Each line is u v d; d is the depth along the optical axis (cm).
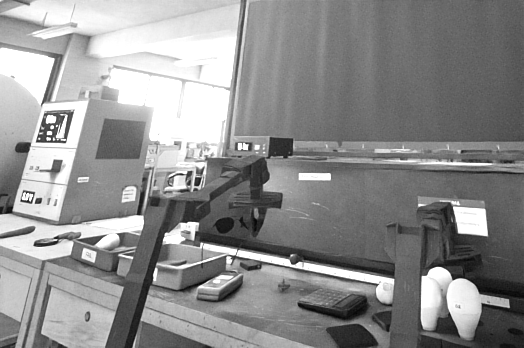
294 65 186.2
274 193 109.0
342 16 182.5
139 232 163.4
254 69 199.3
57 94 695.1
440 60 151.2
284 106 181.1
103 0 571.9
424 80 151.6
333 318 85.7
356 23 177.0
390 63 162.2
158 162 583.3
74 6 584.2
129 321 62.5
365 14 176.0
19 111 234.3
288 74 186.2
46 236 154.1
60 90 700.6
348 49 174.7
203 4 581.5
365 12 176.4
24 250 132.9
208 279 109.2
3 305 126.3
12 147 224.2
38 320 114.4
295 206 129.0
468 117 139.0
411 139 146.8
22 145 226.4
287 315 86.8
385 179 116.3
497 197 100.2
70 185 182.1
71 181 182.8
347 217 119.0
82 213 184.3
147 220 71.7
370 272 109.7
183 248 124.8
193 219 75.4
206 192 84.8
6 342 186.3
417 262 59.5
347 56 173.6
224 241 138.3
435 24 157.4
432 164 114.6
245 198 106.0
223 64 968.2
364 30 173.5
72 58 728.2
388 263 107.6
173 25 636.9
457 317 70.7
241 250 132.0
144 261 67.5
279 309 90.0
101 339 100.4
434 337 70.9
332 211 122.1
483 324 77.4
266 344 77.6
